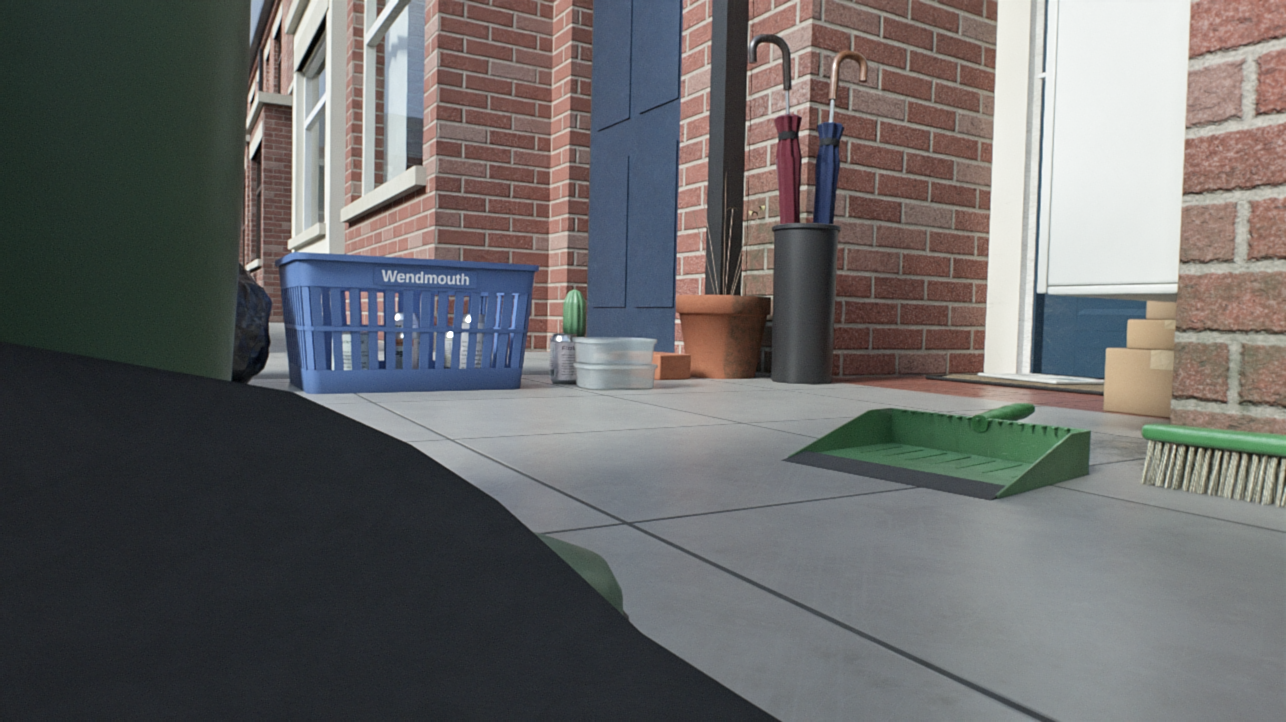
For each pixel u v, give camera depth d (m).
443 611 0.131
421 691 0.111
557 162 3.639
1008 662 0.372
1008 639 0.400
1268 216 0.820
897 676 0.355
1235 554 0.559
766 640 0.393
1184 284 0.891
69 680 0.107
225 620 0.123
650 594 0.455
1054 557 0.545
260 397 0.187
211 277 0.270
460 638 0.124
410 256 3.807
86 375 0.179
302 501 0.157
